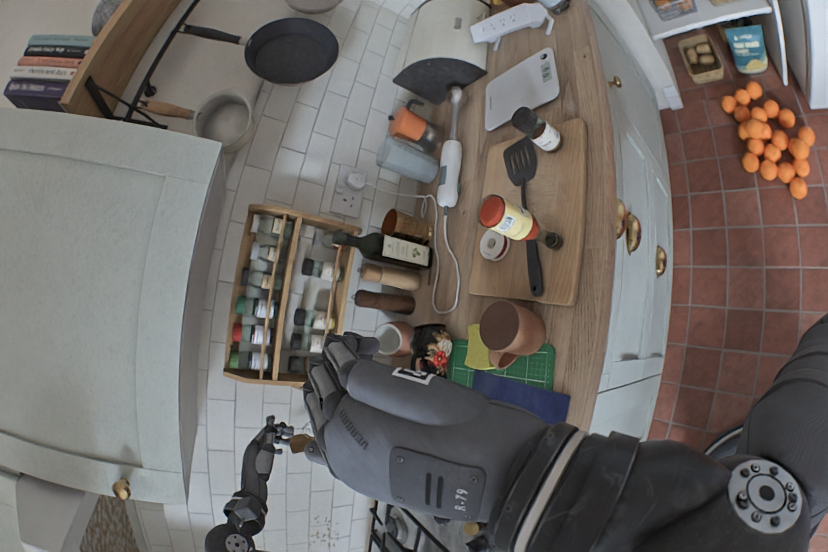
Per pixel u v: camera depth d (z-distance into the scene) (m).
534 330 0.476
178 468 0.343
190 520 0.565
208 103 0.528
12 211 0.186
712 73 0.745
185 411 0.416
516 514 0.082
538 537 0.074
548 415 0.463
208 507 0.602
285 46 0.626
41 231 0.227
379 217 0.889
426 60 0.727
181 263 0.361
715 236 0.848
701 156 0.893
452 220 0.780
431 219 0.862
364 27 0.820
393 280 0.809
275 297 0.734
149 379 0.331
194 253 0.387
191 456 0.465
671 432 0.873
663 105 1.008
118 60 0.367
